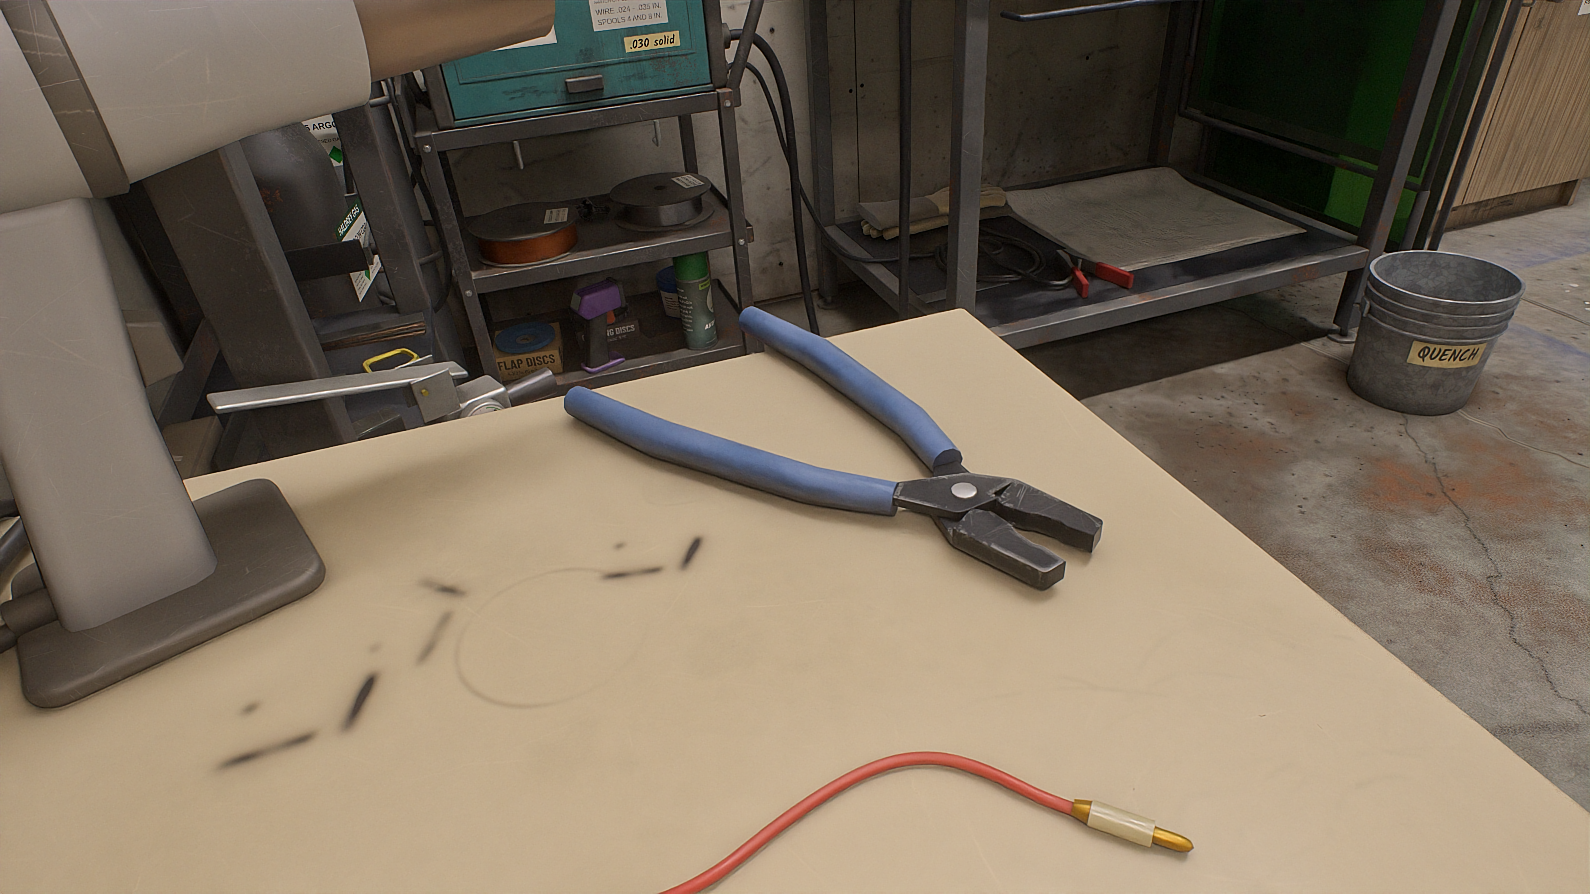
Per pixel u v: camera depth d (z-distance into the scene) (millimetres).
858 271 1945
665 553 308
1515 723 1119
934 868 209
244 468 370
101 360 257
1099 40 2211
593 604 290
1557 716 1123
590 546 314
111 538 277
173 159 250
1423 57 1617
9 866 225
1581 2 2083
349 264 1141
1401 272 1744
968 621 273
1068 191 2142
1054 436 352
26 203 232
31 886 220
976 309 1699
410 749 247
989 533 288
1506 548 1376
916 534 308
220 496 340
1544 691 1156
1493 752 225
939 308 1713
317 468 366
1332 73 1935
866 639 269
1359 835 209
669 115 1506
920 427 338
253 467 370
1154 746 232
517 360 1731
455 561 312
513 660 272
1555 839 205
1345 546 1402
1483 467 1543
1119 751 232
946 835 215
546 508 334
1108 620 270
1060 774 227
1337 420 1687
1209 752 230
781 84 1621
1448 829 209
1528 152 2276
